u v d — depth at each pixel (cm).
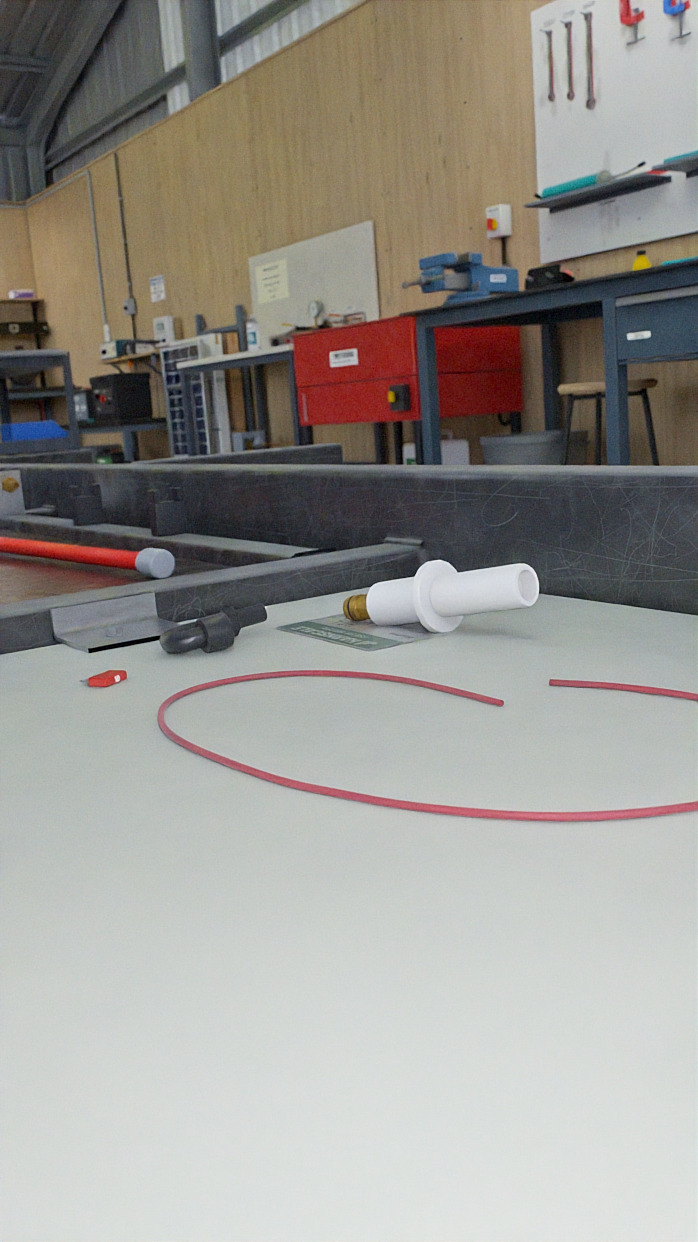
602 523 72.4
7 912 32.0
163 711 51.9
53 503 159.1
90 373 852.4
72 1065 24.1
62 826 38.6
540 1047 23.5
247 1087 22.9
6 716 54.0
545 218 434.9
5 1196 20.1
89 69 822.0
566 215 425.7
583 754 42.1
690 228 380.7
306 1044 24.2
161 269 724.1
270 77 583.1
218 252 658.8
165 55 723.5
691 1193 18.9
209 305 678.7
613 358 332.3
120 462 150.3
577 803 37.2
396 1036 24.3
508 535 80.1
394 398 431.9
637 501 69.7
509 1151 20.3
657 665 54.5
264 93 590.2
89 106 836.6
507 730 45.8
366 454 568.0
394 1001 25.7
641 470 70.5
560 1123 21.0
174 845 36.1
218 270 662.4
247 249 631.0
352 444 576.9
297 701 52.8
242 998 26.3
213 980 27.3
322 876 32.9
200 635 64.2
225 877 33.3
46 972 28.3
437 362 431.8
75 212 824.8
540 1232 18.3
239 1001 26.2
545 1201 19.0
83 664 64.5
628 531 70.7
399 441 528.3
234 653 64.4
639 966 26.5
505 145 451.2
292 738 46.9
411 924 29.4
